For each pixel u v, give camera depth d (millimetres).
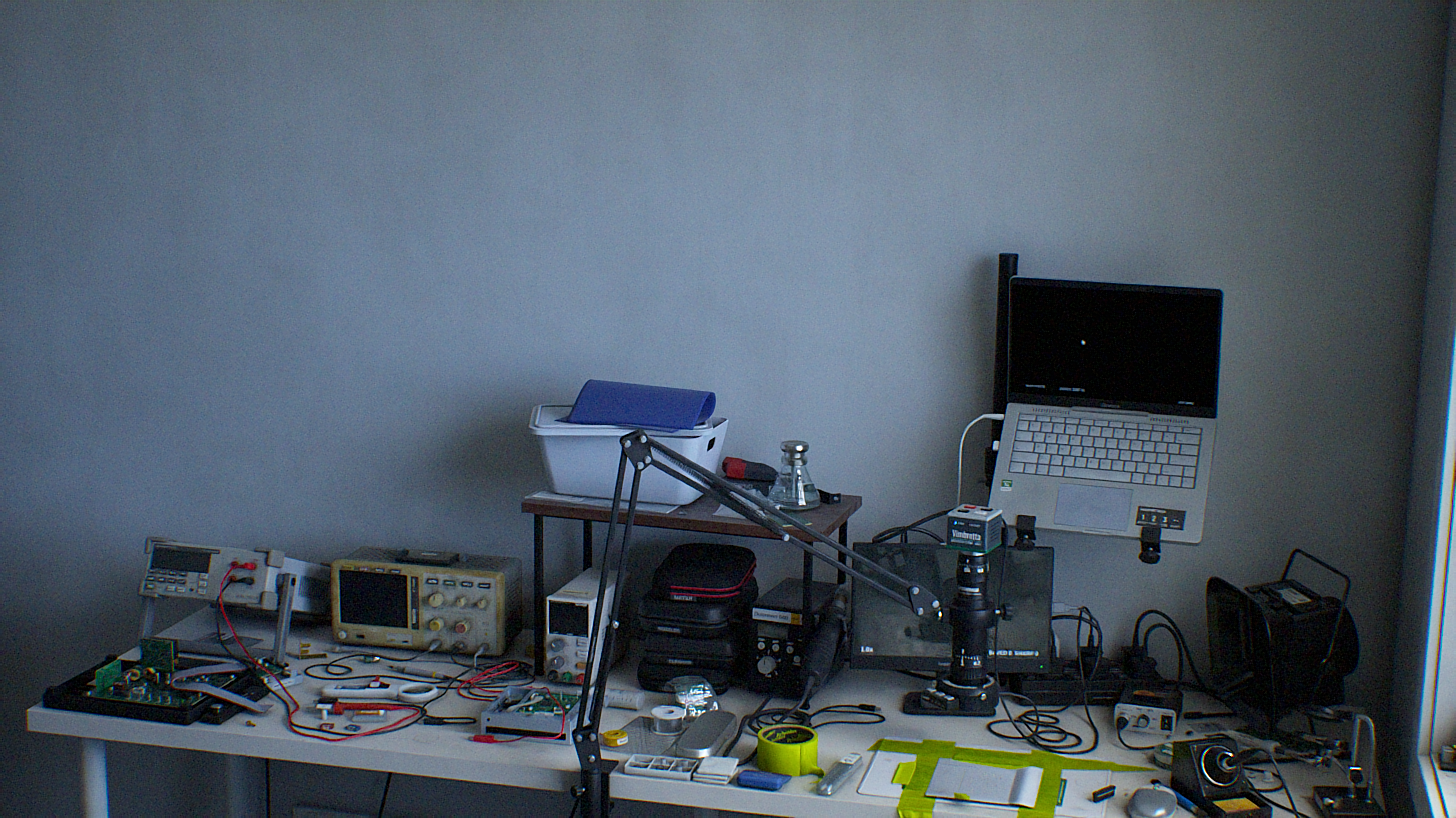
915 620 3075
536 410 3244
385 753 2889
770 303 3272
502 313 3389
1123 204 3104
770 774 2803
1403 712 2952
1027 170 3130
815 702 3115
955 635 2842
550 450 3174
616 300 3335
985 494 3245
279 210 3453
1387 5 2955
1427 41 2951
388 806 3626
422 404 3457
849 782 2794
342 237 3434
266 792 3662
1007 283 3104
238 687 3104
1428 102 2967
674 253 3295
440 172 3367
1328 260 3045
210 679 3109
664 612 3129
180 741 2969
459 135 3347
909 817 2705
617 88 3265
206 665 3218
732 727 2963
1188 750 2735
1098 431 3030
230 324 3517
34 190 3561
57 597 3712
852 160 3194
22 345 3627
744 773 2779
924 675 3231
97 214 3539
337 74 3379
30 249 3586
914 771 2828
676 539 3391
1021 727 3020
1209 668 3211
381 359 3460
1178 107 3056
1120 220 3110
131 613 3680
